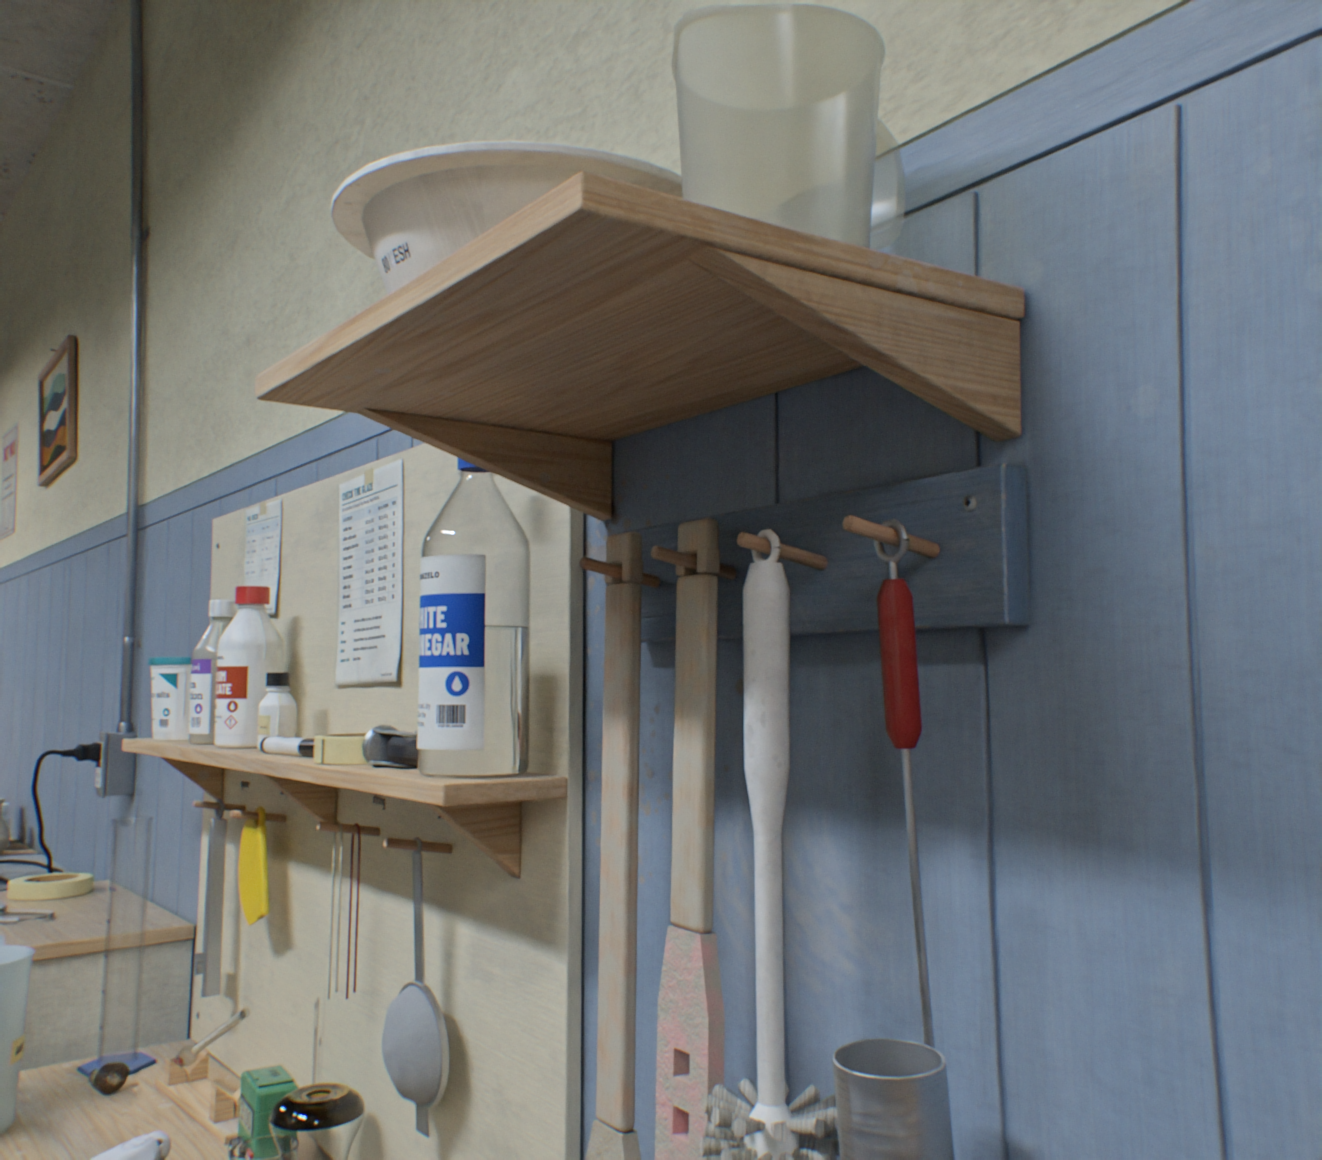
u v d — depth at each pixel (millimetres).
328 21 1491
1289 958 517
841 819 725
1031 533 625
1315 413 518
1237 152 552
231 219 1790
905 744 621
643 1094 874
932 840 668
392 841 1070
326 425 1454
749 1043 784
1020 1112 618
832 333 571
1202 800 551
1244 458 540
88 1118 1421
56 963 1670
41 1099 1490
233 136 1793
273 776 1290
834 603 708
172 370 2028
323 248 1484
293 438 1546
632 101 946
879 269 576
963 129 677
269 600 1434
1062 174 624
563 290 581
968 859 648
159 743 1529
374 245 748
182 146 2016
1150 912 566
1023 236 640
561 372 733
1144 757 570
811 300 554
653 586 851
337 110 1459
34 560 2959
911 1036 676
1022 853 621
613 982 805
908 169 708
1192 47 573
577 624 961
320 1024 1328
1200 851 549
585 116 1002
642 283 571
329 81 1483
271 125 1655
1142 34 594
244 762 1256
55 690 2682
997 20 663
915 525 660
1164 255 576
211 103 1887
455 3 1208
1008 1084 624
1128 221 592
